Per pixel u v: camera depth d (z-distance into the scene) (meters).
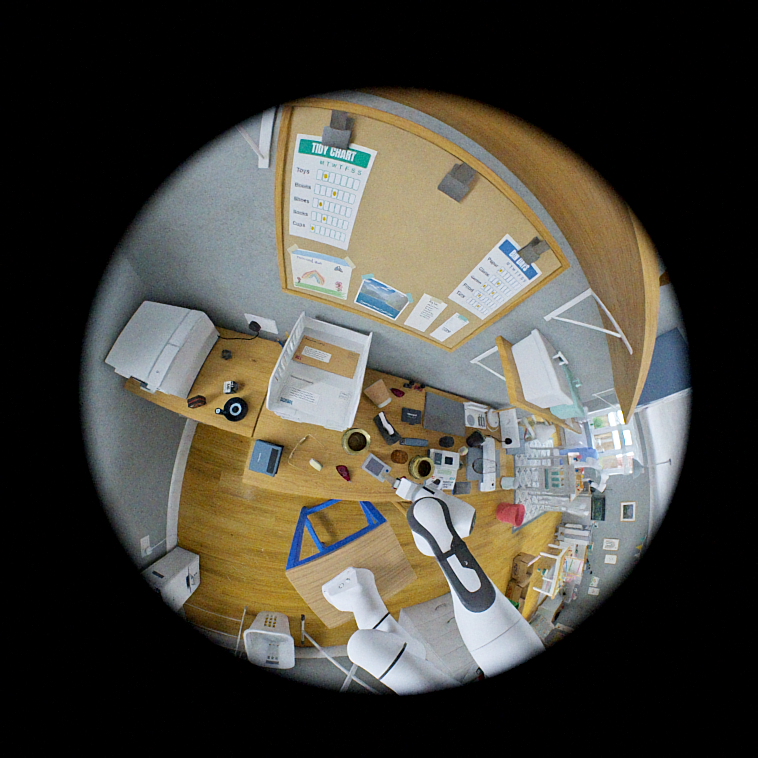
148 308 0.285
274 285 0.405
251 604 0.514
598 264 0.118
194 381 0.456
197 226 0.181
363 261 0.329
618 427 1.982
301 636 0.491
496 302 0.370
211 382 0.495
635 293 0.066
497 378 0.764
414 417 0.799
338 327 0.533
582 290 0.246
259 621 0.406
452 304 0.411
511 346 0.501
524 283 0.295
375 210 0.221
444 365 0.733
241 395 0.538
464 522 0.311
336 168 0.146
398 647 0.138
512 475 2.036
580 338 0.384
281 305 0.484
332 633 0.601
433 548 0.225
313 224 0.245
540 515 2.079
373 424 0.723
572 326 0.358
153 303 0.300
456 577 0.168
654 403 0.209
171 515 0.505
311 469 0.562
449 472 0.725
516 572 1.365
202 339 0.447
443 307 0.426
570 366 0.535
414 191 0.181
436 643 0.461
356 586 0.370
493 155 0.094
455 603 0.142
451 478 0.717
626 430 1.849
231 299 0.443
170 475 0.583
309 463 0.566
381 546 0.528
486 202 0.170
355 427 0.687
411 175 0.156
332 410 0.482
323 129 0.076
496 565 1.403
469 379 0.821
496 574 1.350
